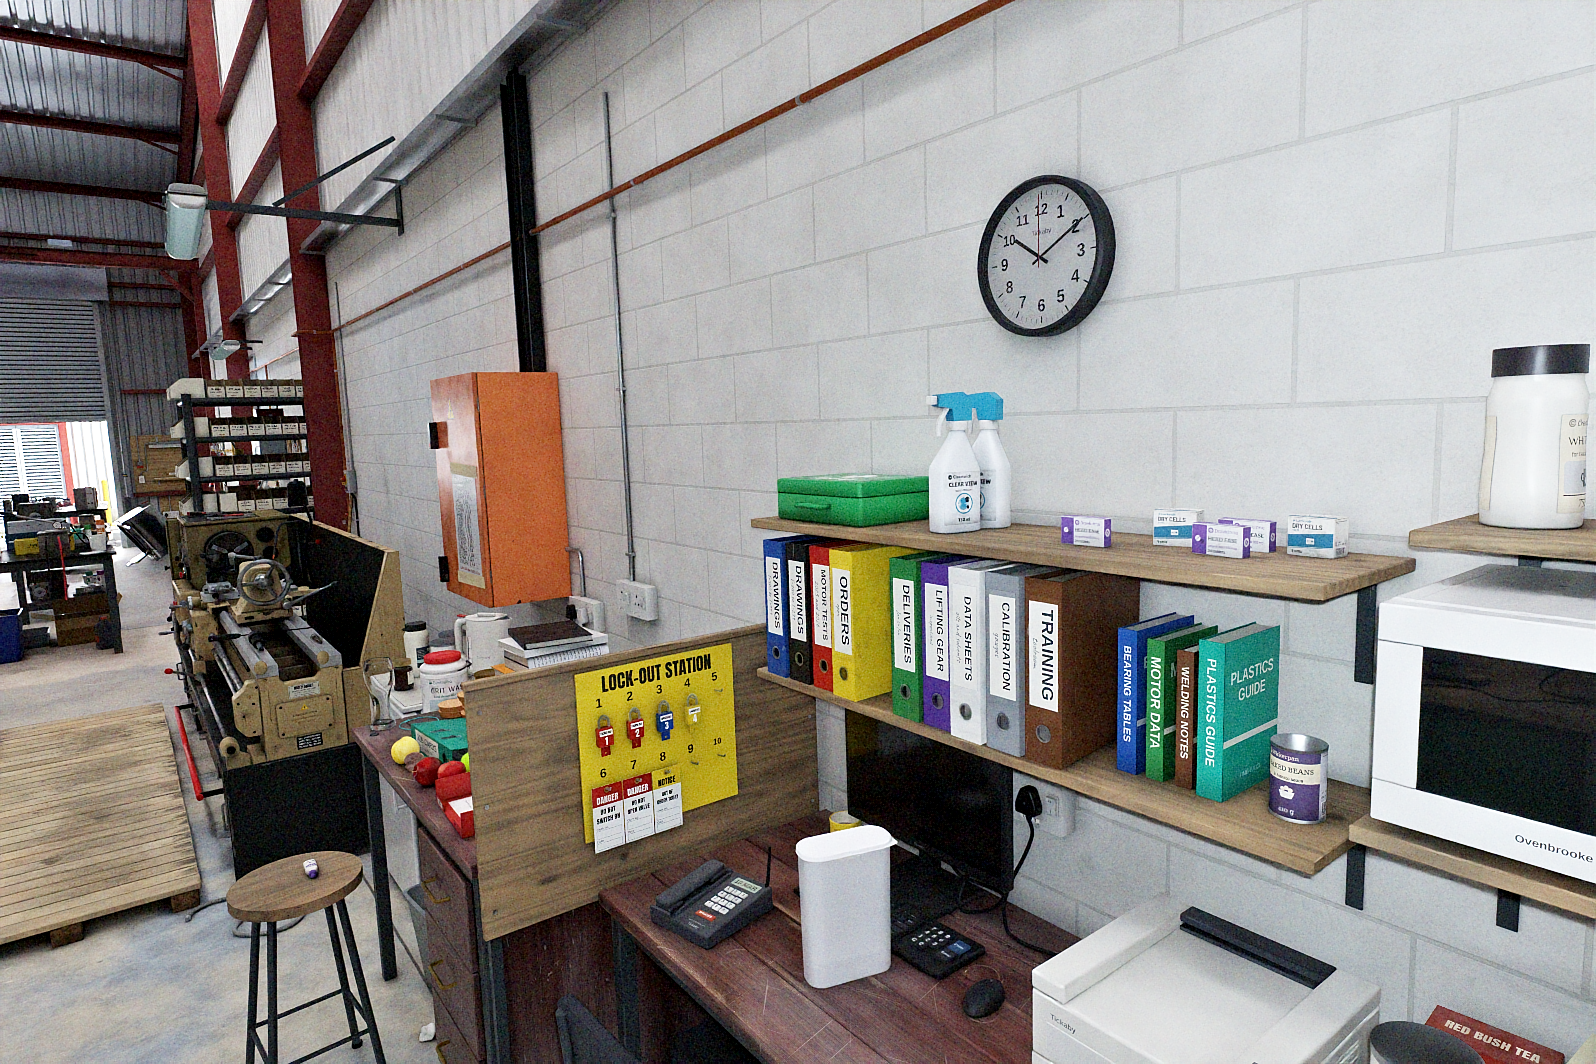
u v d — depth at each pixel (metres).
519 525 3.666
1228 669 1.351
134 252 15.485
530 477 3.679
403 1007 2.875
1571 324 1.156
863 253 2.191
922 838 2.026
